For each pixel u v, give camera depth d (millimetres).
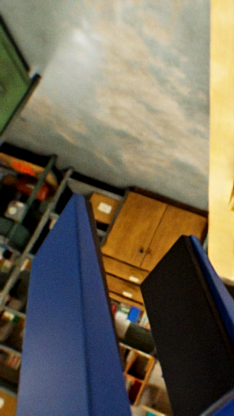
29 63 2415
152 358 3377
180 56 1881
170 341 75
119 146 2962
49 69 2393
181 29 1730
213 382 64
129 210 3403
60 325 54
